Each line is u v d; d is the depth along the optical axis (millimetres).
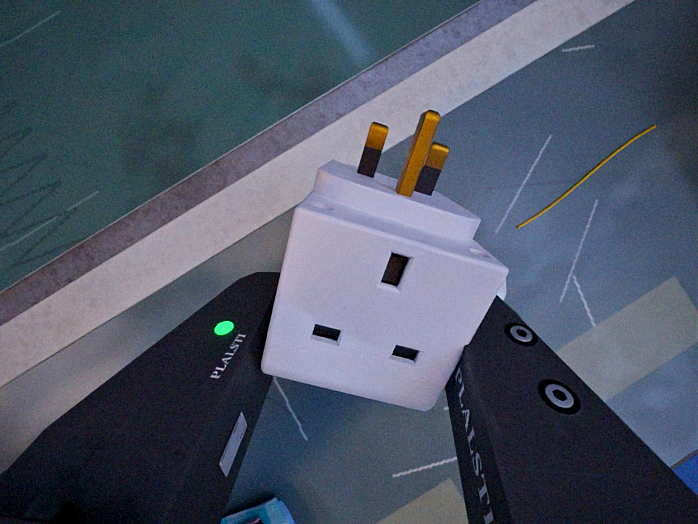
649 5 218
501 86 216
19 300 222
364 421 208
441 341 75
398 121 216
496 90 216
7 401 211
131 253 214
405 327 74
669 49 216
